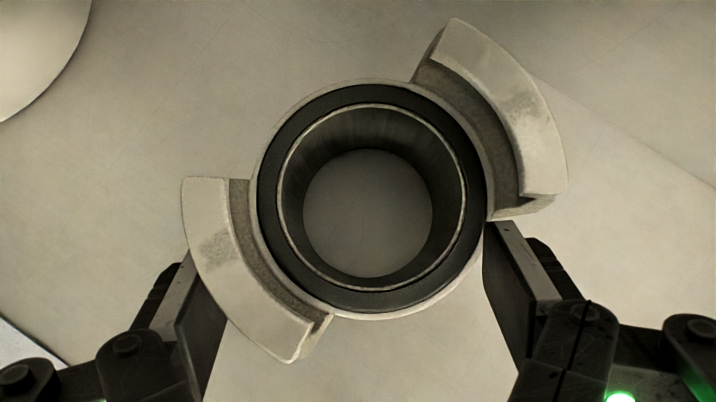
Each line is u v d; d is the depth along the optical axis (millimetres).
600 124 207
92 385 99
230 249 121
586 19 158
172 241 204
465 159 145
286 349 119
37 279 204
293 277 142
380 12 213
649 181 204
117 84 211
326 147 181
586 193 204
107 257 204
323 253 203
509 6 176
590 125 207
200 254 121
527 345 110
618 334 100
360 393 198
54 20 192
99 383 99
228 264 121
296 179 171
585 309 98
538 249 129
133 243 205
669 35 144
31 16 180
